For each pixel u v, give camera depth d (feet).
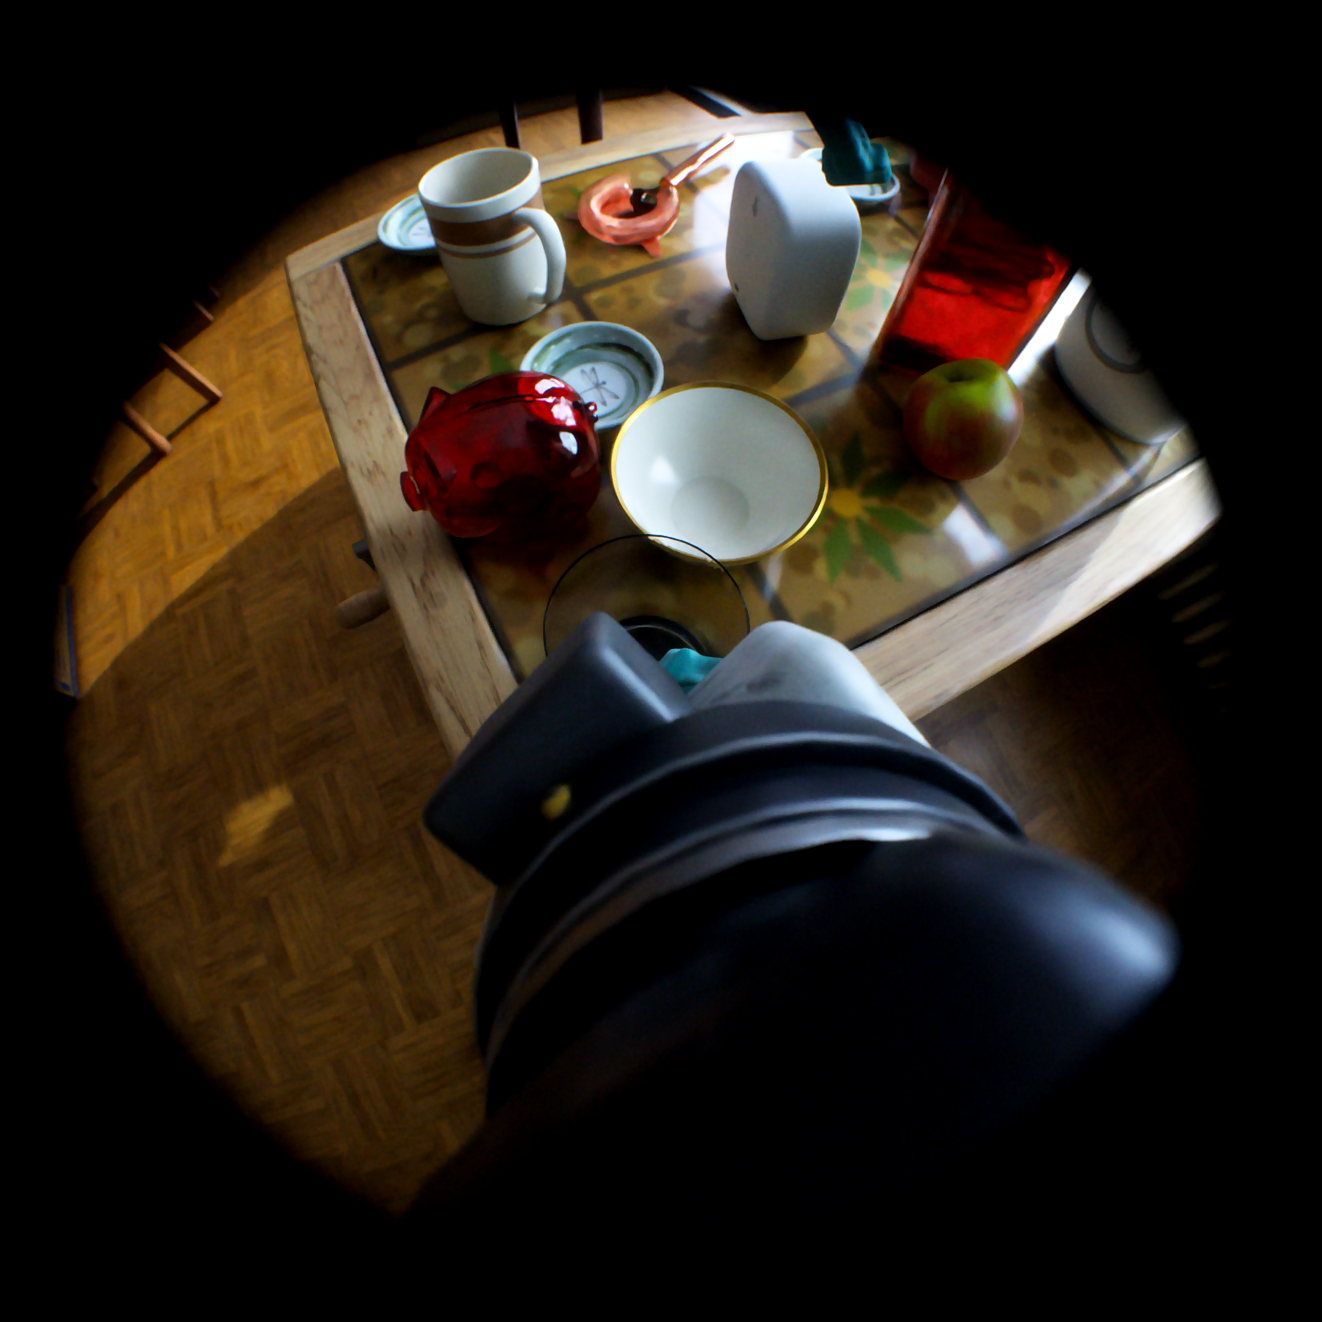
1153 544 1.067
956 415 0.917
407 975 2.798
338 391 1.170
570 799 0.180
